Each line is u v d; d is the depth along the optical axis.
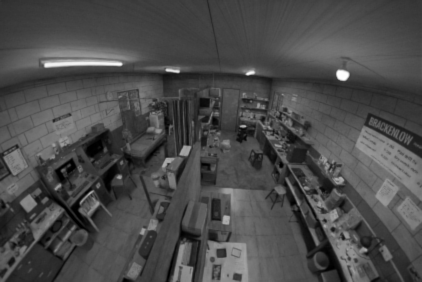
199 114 2.390
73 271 0.978
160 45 1.124
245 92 5.400
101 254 1.383
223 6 0.462
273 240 1.803
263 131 4.397
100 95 2.415
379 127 0.847
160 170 1.318
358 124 1.210
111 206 2.266
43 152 1.219
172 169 0.996
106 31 0.566
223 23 0.657
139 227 1.980
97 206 1.772
